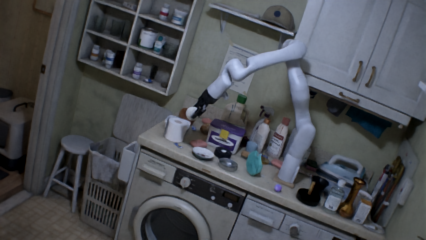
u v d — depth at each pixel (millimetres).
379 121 2339
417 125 2221
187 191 2232
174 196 2270
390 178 2104
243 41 2581
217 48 2636
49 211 2808
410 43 2021
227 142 2340
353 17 2072
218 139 2349
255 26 2538
